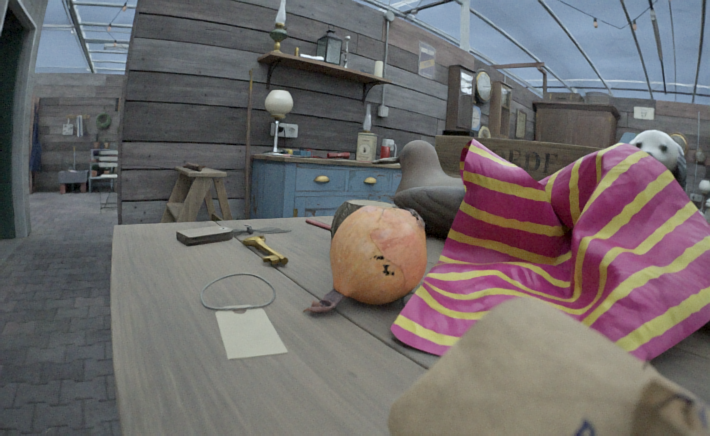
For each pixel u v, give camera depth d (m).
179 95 1.717
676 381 0.128
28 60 2.112
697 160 2.664
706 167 2.582
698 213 0.200
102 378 1.024
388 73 2.564
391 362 0.180
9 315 1.193
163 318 0.197
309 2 2.054
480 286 0.275
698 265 0.168
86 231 2.925
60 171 5.236
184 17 1.620
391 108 2.644
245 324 0.207
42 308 1.374
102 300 1.644
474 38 4.595
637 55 3.365
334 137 2.382
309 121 2.243
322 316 0.232
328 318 0.230
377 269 0.227
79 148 5.356
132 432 0.100
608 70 4.338
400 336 0.198
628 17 2.206
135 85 1.554
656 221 0.220
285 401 0.140
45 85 4.645
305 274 0.314
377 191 2.086
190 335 0.184
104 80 5.389
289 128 2.115
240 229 0.429
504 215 0.342
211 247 0.365
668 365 0.146
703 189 2.472
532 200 0.326
